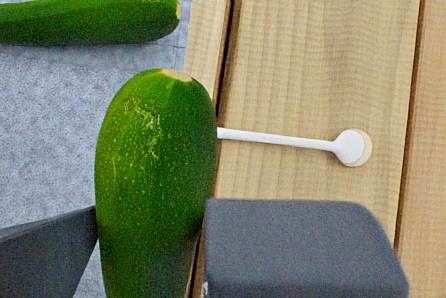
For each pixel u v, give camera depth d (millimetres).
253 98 298
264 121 297
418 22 315
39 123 288
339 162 296
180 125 104
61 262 112
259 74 299
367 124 299
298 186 294
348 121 298
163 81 106
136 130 103
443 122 300
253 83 298
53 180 285
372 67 302
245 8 302
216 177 321
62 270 113
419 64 305
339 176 295
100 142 111
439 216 295
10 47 291
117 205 112
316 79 300
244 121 296
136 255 121
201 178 116
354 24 304
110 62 292
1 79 289
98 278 281
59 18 252
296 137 285
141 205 110
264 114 297
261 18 302
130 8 242
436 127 300
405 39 304
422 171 297
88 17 249
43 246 101
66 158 286
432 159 298
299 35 302
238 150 294
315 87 300
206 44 300
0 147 285
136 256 121
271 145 295
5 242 83
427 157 298
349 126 298
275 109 297
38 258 98
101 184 114
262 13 303
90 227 134
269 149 295
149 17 245
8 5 259
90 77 291
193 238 134
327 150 284
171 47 294
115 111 107
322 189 294
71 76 291
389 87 301
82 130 288
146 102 103
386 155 297
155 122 103
